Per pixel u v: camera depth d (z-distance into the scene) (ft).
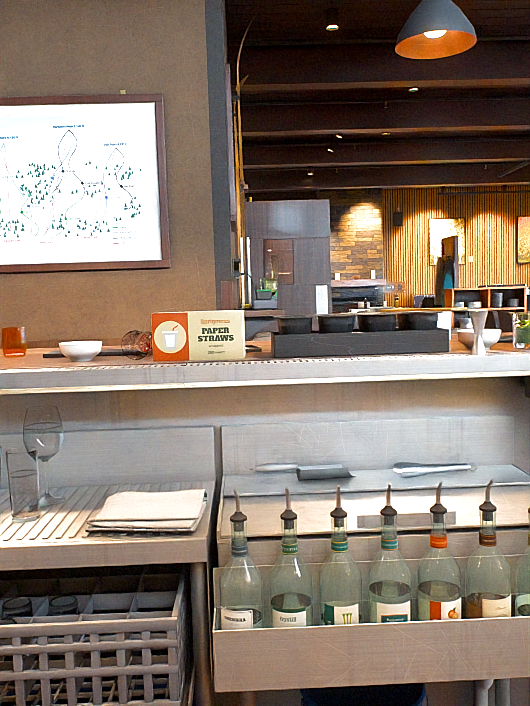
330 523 4.626
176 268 10.248
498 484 5.346
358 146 27.411
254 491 5.334
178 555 4.456
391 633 4.195
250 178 33.666
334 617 4.212
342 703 5.648
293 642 4.180
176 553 4.455
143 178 10.080
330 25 14.792
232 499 5.243
